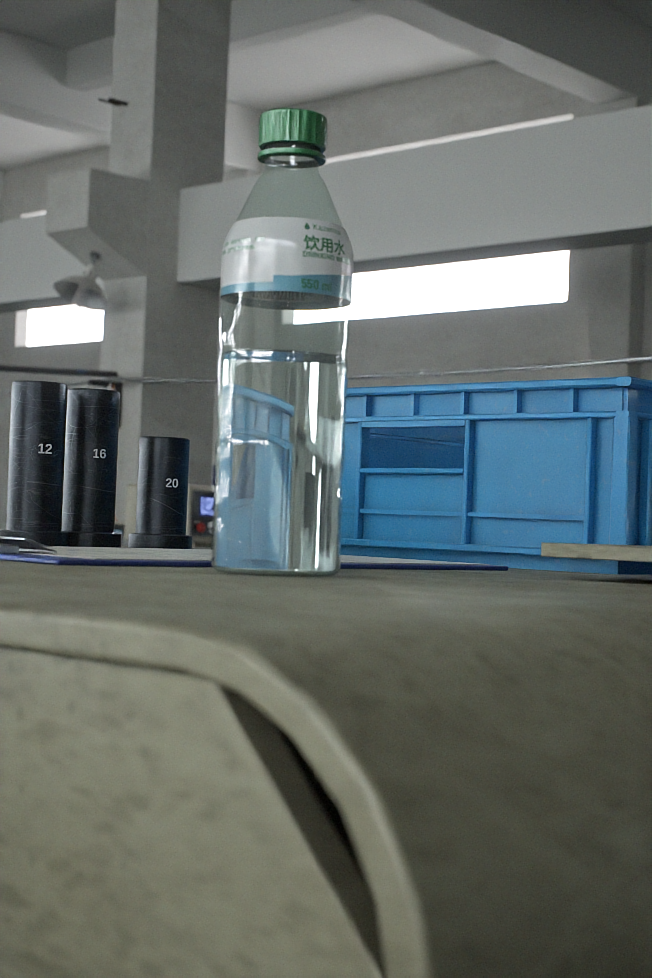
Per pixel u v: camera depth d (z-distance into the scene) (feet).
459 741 1.190
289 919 1.128
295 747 3.200
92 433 3.532
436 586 2.221
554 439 3.348
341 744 1.106
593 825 1.235
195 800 1.203
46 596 1.568
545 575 2.968
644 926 1.240
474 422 3.492
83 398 3.535
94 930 1.281
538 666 1.374
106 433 3.547
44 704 1.342
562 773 1.244
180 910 1.209
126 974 1.251
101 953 1.274
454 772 1.153
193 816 1.204
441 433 4.584
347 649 1.247
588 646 1.480
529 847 1.164
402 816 1.085
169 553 3.053
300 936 1.120
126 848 1.258
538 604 1.805
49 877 1.326
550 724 1.289
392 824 1.075
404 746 1.143
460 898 1.083
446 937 1.062
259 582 2.119
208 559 2.735
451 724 1.203
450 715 1.213
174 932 1.213
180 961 1.207
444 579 2.526
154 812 1.236
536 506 3.372
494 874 1.119
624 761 1.314
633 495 3.211
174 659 1.228
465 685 1.265
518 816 1.175
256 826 1.156
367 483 3.703
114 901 1.265
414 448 4.488
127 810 1.259
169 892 1.219
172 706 1.227
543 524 3.357
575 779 1.251
